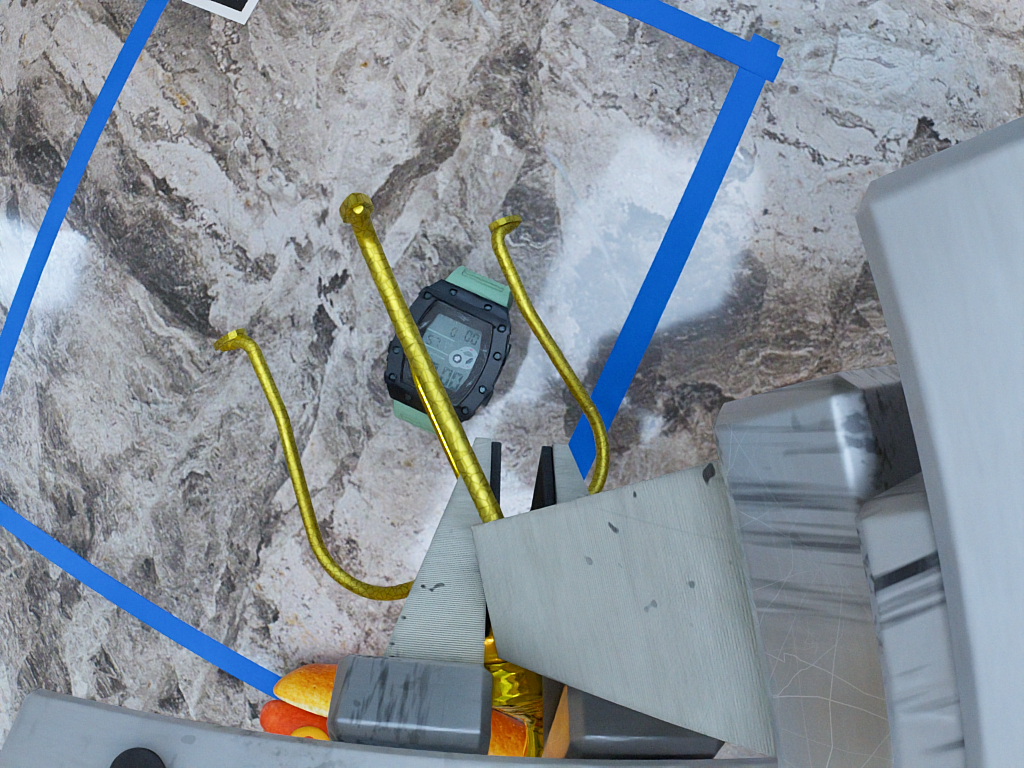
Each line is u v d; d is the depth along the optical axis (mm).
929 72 309
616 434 330
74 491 357
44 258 354
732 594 56
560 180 328
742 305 322
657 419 328
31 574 363
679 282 324
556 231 329
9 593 365
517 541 88
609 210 326
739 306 322
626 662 70
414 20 331
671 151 323
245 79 340
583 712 84
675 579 63
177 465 350
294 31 337
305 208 339
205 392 347
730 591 56
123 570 356
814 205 317
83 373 354
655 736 81
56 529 359
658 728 82
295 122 338
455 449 111
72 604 360
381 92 334
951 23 306
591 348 329
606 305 328
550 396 332
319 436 342
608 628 73
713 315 324
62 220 352
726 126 320
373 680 84
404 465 339
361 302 338
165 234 346
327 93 336
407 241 335
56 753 60
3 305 358
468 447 111
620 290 327
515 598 90
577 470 130
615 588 71
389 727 79
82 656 361
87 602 359
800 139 317
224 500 348
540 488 132
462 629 97
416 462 338
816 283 319
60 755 60
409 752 69
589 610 75
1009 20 303
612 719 83
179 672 355
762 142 318
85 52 348
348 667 85
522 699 137
